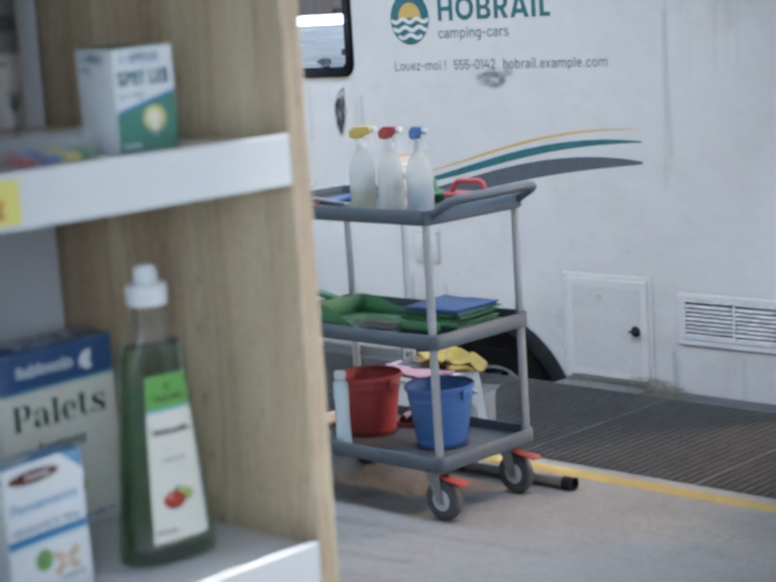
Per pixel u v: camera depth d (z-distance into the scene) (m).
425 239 4.898
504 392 6.634
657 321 6.487
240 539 1.394
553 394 6.553
